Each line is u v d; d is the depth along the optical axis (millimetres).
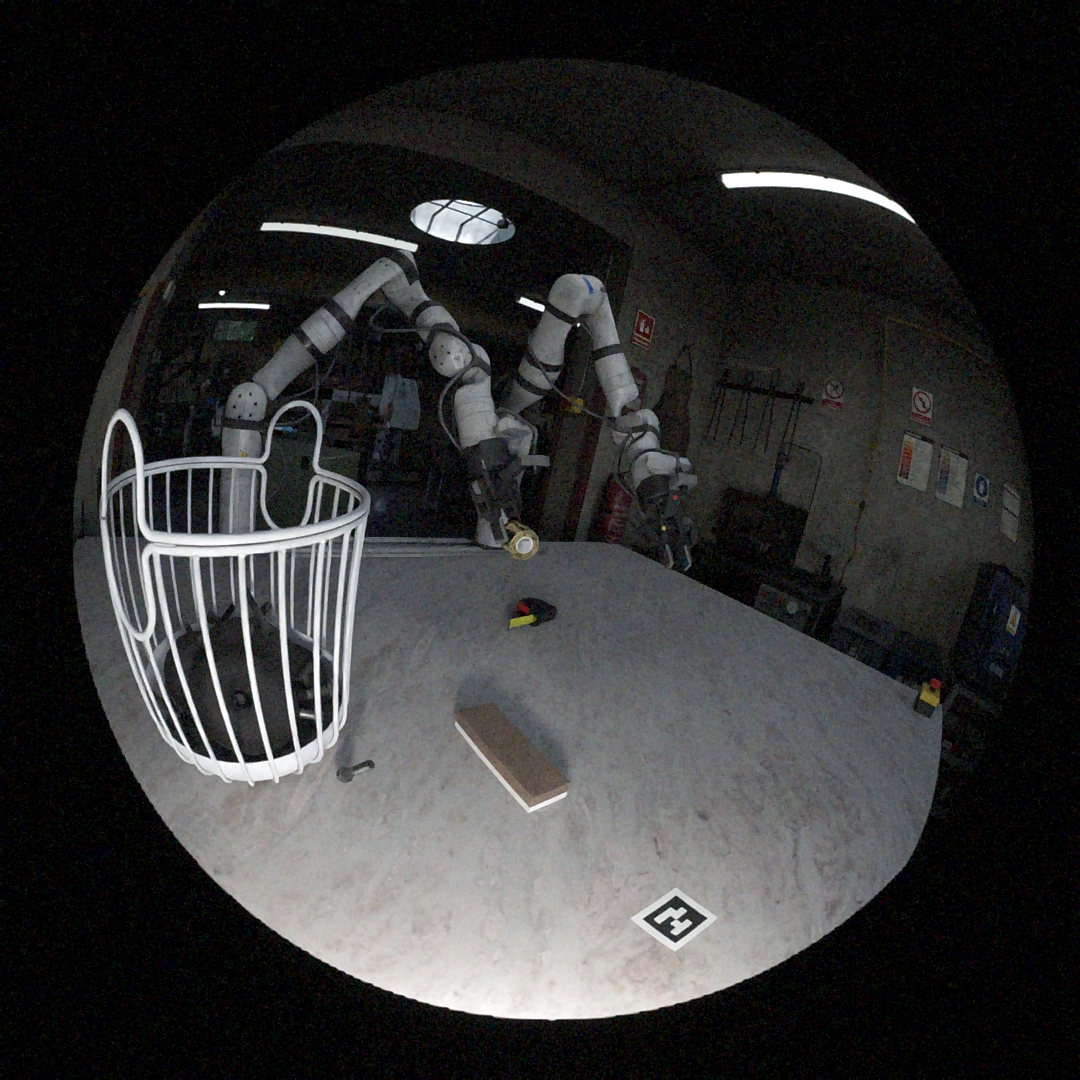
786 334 2160
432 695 511
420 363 6139
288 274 3188
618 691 621
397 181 1704
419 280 793
